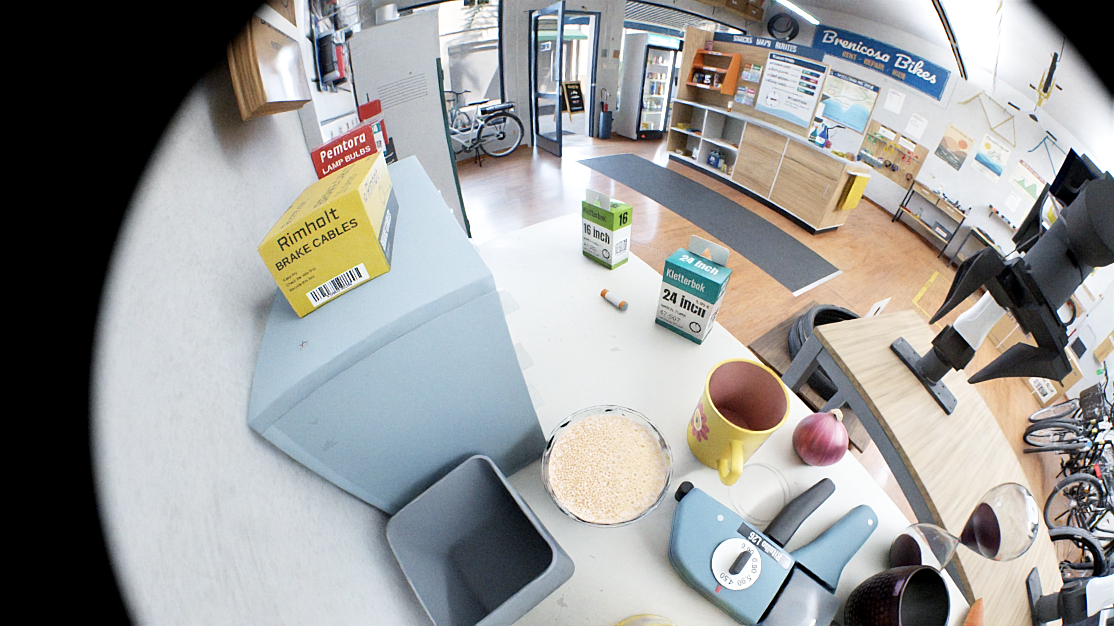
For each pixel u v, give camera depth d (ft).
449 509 0.780
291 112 0.443
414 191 0.740
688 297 1.342
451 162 4.636
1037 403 6.983
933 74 6.086
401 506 0.774
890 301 7.721
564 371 1.356
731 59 7.409
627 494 0.757
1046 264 0.364
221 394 0.245
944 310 0.719
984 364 7.209
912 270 9.624
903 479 1.459
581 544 0.999
